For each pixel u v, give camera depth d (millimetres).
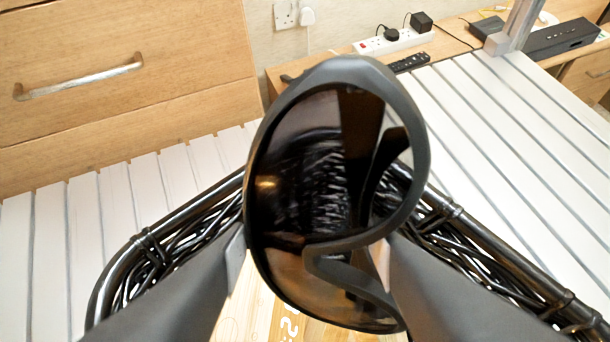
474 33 1273
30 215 587
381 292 151
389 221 126
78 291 511
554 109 694
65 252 547
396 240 127
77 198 602
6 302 504
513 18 749
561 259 521
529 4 703
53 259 540
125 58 612
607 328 253
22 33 523
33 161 692
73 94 623
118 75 630
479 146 647
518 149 640
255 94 783
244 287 260
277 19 1126
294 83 127
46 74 580
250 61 714
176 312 83
